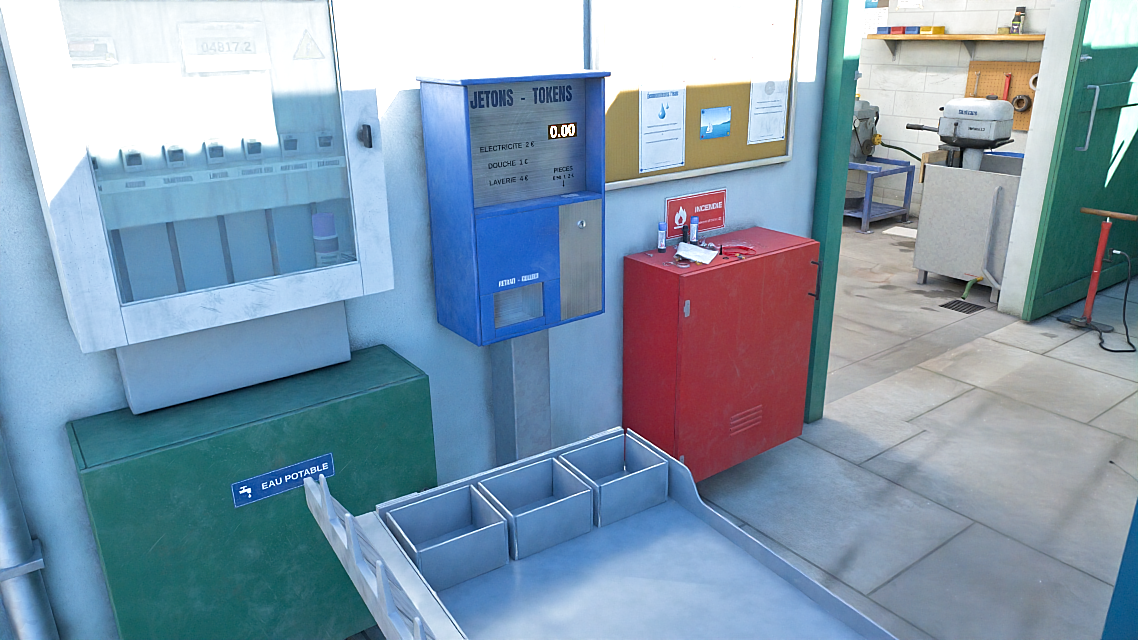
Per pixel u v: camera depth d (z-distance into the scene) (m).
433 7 1.936
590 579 0.879
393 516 0.909
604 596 0.853
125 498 1.562
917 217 6.677
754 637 0.793
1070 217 4.293
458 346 2.239
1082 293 4.621
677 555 0.917
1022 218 4.297
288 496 1.768
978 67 6.000
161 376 1.706
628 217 2.487
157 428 1.660
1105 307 4.550
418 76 1.906
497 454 2.330
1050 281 4.357
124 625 1.627
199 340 1.733
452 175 1.894
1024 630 2.157
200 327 1.594
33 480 1.690
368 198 1.731
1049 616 2.206
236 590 1.753
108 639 1.873
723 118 2.599
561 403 2.527
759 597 0.848
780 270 2.571
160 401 1.718
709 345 2.461
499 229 1.920
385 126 1.944
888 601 2.272
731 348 2.528
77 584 1.799
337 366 1.952
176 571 1.662
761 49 2.621
